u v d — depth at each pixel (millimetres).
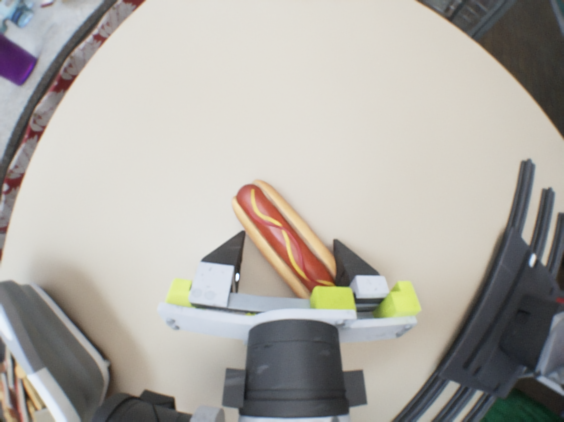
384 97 229
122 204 221
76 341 176
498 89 232
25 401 122
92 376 158
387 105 228
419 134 225
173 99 230
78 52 306
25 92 253
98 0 270
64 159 227
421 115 227
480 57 237
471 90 231
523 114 229
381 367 204
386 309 128
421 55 235
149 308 212
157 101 231
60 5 279
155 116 229
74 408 106
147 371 205
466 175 221
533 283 174
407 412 189
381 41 236
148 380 204
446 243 215
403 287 131
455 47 237
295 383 79
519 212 197
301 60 233
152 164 224
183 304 121
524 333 141
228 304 120
